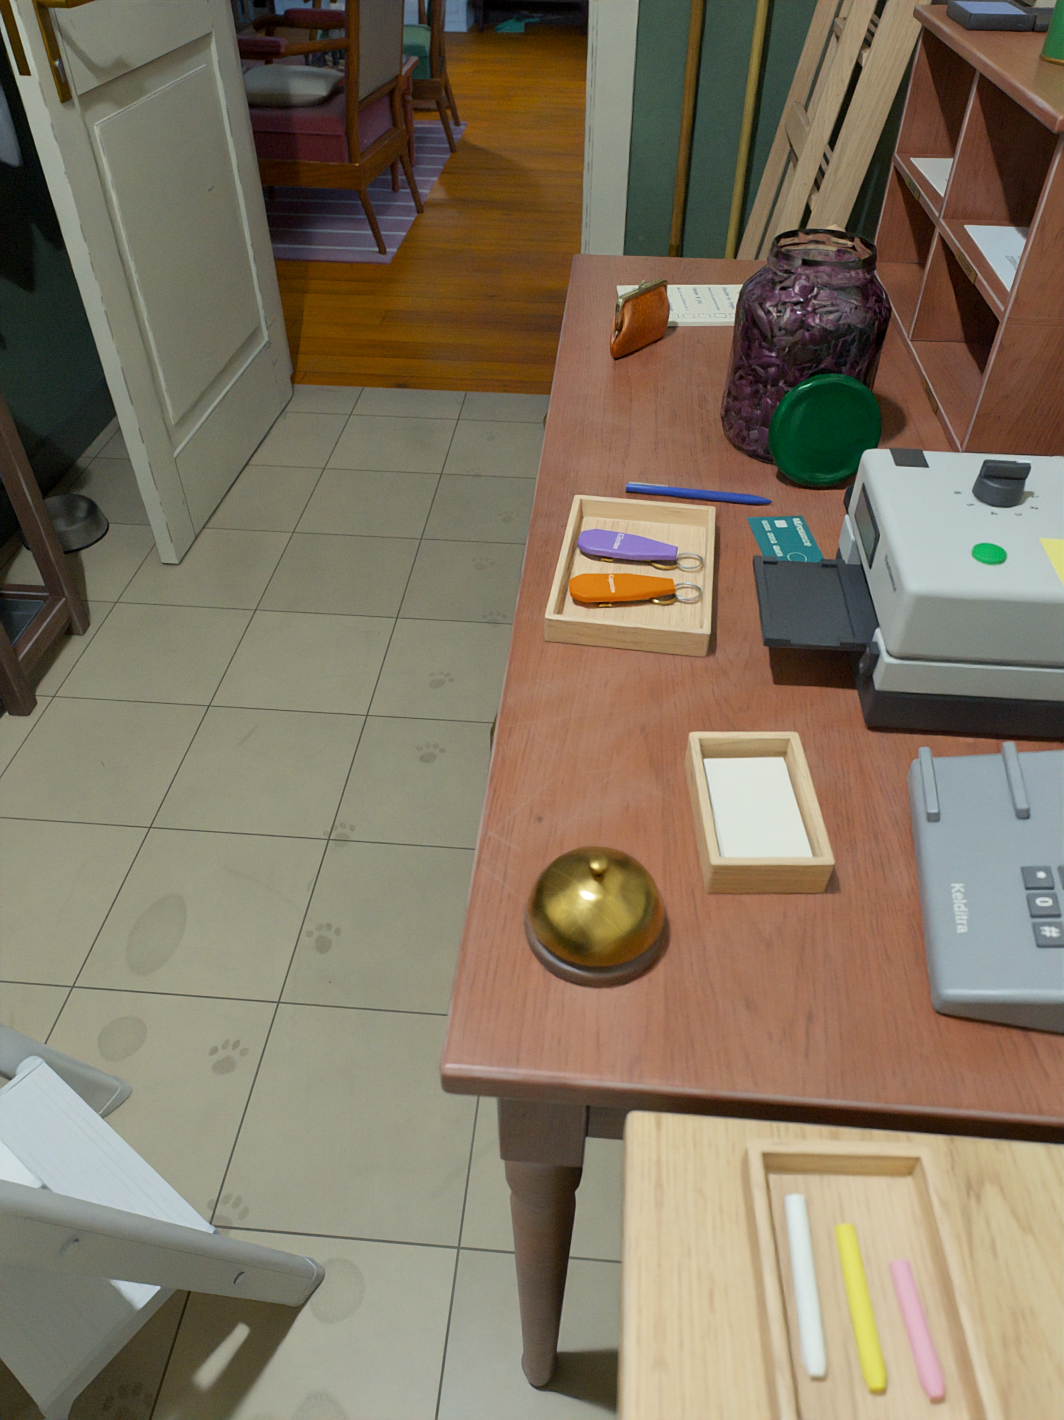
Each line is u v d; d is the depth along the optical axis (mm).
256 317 2534
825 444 951
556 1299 872
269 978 1433
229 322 2358
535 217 4043
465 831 1640
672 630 770
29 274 2307
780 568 794
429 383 2891
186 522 2209
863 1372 402
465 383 2893
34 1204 681
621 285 1365
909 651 669
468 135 5013
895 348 1231
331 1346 1094
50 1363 901
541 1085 528
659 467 1007
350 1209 1200
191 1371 1076
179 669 1937
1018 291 901
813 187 1941
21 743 1783
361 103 3427
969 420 994
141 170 1905
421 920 1510
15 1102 1080
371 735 1806
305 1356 1087
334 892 1547
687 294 1343
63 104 1635
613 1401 1059
